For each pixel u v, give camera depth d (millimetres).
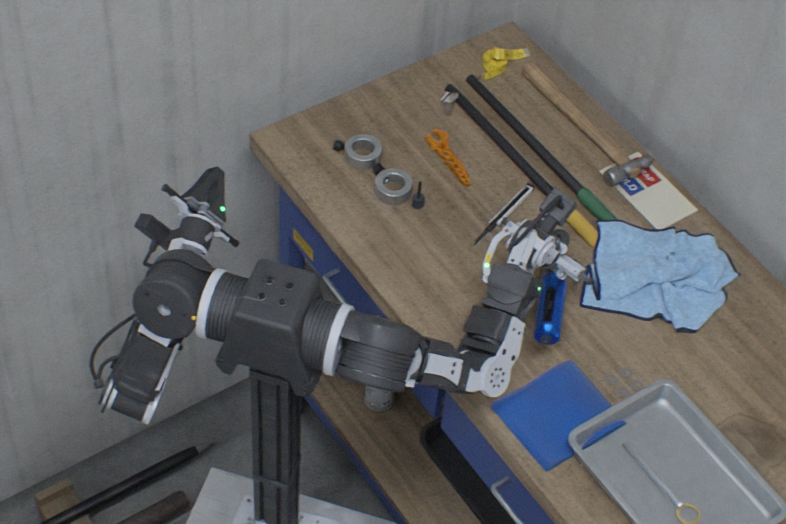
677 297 2554
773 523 2251
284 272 2102
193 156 2837
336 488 3312
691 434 2390
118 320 3050
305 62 2841
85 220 2781
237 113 2827
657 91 2816
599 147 2797
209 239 2387
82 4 2416
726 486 2331
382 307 2561
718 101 2672
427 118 2821
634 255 2627
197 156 2844
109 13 2464
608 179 2722
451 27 3032
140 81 2616
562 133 2815
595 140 2785
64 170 2657
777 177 2616
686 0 2633
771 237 2699
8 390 2994
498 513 3038
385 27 2909
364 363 2061
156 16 2532
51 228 2741
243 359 2126
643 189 2733
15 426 3089
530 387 2430
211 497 2740
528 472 2333
